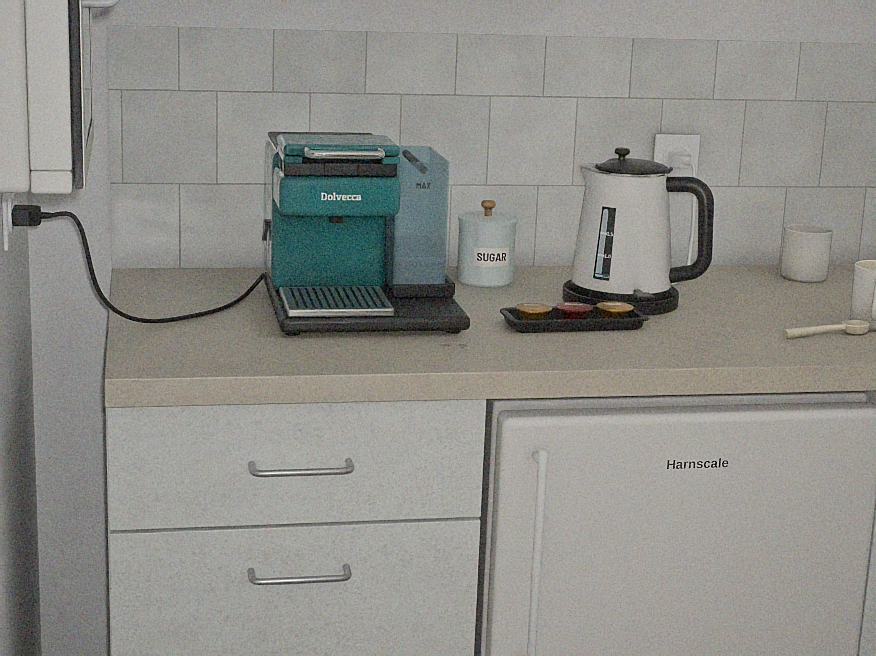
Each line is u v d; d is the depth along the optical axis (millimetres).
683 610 2149
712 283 2557
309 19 2459
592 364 2062
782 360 2117
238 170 2495
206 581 2040
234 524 2026
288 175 2108
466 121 2545
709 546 2130
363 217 2246
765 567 2156
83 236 2050
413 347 2109
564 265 2644
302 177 2108
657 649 2157
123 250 2493
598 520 2087
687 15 2575
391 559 2082
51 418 2550
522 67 2539
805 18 2615
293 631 2083
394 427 2033
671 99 2602
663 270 2339
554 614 2112
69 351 2526
